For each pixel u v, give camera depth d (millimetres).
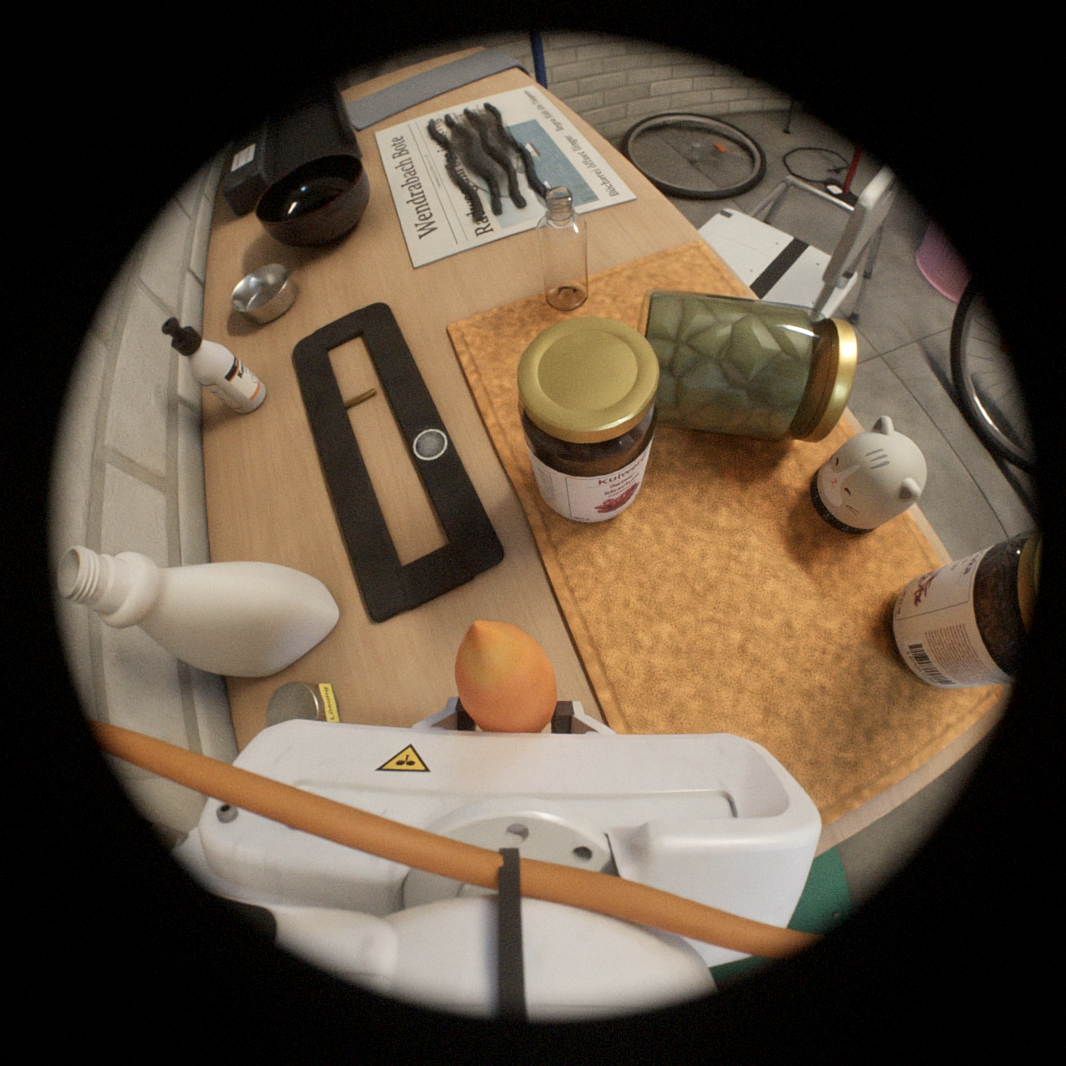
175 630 225
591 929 64
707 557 329
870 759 268
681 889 102
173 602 216
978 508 1161
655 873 101
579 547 343
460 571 344
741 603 315
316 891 97
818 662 294
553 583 335
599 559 338
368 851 66
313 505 388
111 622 189
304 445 412
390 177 556
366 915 66
